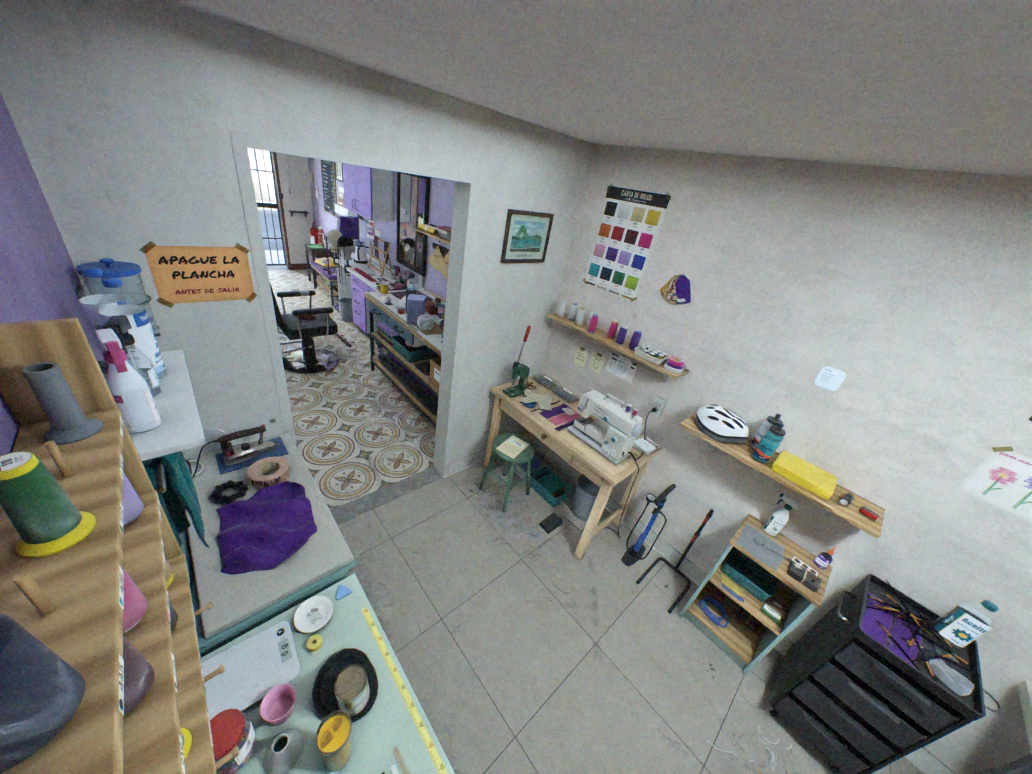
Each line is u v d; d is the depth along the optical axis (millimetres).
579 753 1560
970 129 841
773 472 1703
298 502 1396
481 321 2318
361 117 1399
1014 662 1417
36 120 943
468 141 1718
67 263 1032
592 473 2131
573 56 845
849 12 494
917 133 937
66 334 513
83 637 329
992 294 1267
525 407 2476
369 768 853
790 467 1684
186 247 1243
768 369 1814
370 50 1105
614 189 2204
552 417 2422
